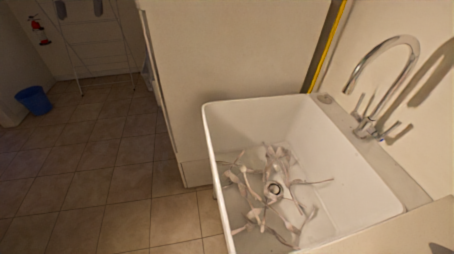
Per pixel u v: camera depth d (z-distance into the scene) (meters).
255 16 0.594
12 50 1.722
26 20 1.826
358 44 0.620
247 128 0.852
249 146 0.945
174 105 0.782
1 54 1.597
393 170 0.507
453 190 0.396
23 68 1.852
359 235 0.332
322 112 0.709
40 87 1.835
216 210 1.224
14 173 1.311
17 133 1.630
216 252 1.032
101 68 2.448
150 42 0.578
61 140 1.599
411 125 0.483
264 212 0.678
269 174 0.822
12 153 1.451
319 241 0.626
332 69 0.767
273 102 0.783
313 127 0.771
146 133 1.722
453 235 0.326
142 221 1.138
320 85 0.861
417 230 0.336
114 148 1.569
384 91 0.552
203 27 0.584
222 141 0.872
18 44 1.800
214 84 0.754
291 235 0.642
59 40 2.063
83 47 2.196
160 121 1.854
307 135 0.816
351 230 0.578
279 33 0.655
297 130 0.891
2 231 1.003
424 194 0.448
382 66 0.546
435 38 0.398
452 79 0.378
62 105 1.987
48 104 1.878
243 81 0.775
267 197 0.730
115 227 1.095
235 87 0.788
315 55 0.862
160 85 0.699
